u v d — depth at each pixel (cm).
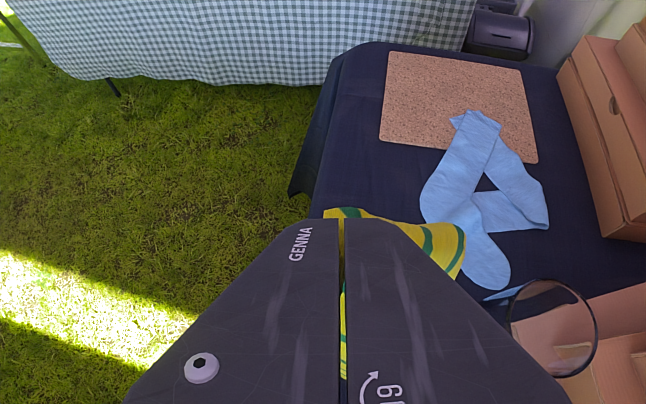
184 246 120.1
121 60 130.8
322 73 126.4
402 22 100.4
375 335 5.7
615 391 19.4
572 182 43.0
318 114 77.6
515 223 40.3
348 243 8.4
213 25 111.8
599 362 20.4
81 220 128.1
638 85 39.1
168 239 121.1
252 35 114.1
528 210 40.3
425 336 5.6
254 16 106.7
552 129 47.8
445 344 5.4
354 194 43.7
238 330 5.9
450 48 105.2
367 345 5.5
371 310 6.2
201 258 118.4
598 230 39.3
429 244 12.0
